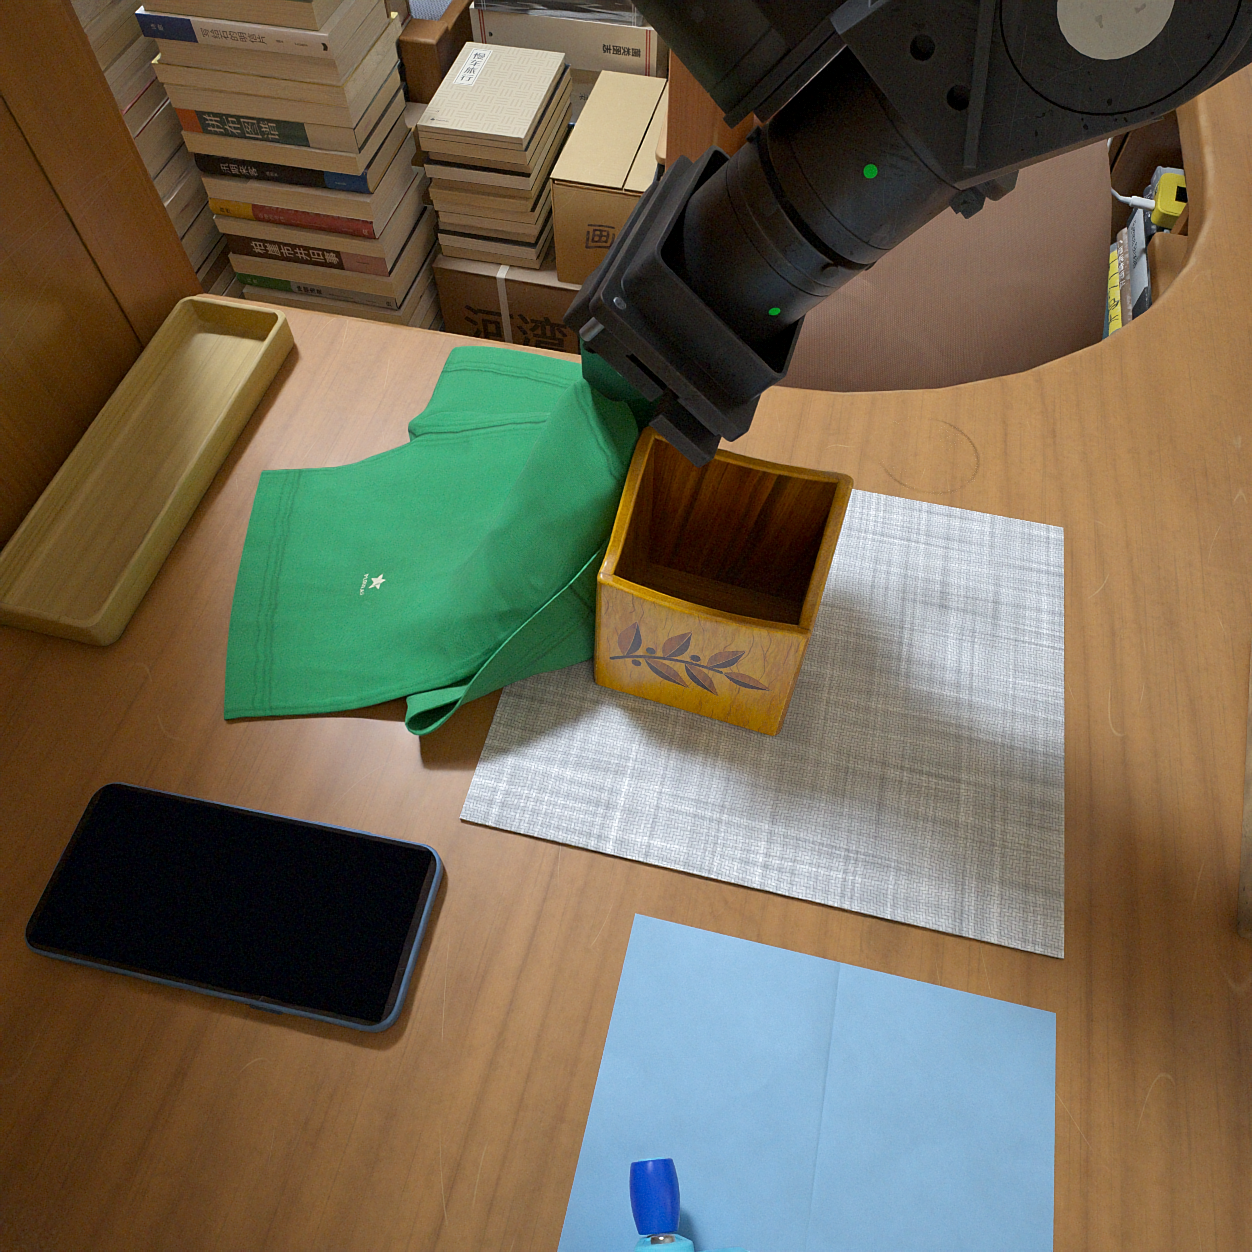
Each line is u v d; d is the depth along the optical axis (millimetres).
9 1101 347
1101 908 384
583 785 410
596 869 393
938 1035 358
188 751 421
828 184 280
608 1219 328
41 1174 335
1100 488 498
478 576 414
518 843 399
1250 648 447
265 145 1125
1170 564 472
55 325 493
